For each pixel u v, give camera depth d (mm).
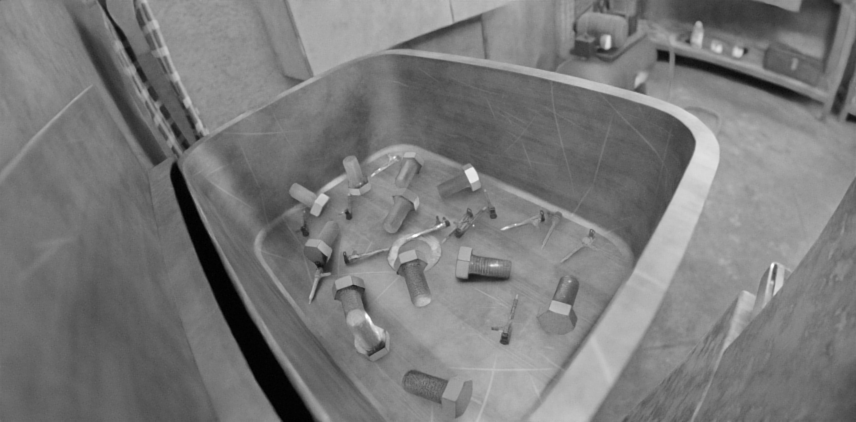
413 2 878
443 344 286
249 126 390
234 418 121
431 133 481
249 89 890
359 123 493
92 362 69
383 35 866
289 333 204
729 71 2040
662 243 146
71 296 77
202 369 140
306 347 220
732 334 284
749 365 184
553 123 325
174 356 127
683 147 220
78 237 102
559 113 313
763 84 1833
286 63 866
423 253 368
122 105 467
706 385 261
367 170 507
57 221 90
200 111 819
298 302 348
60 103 170
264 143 410
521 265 332
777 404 114
